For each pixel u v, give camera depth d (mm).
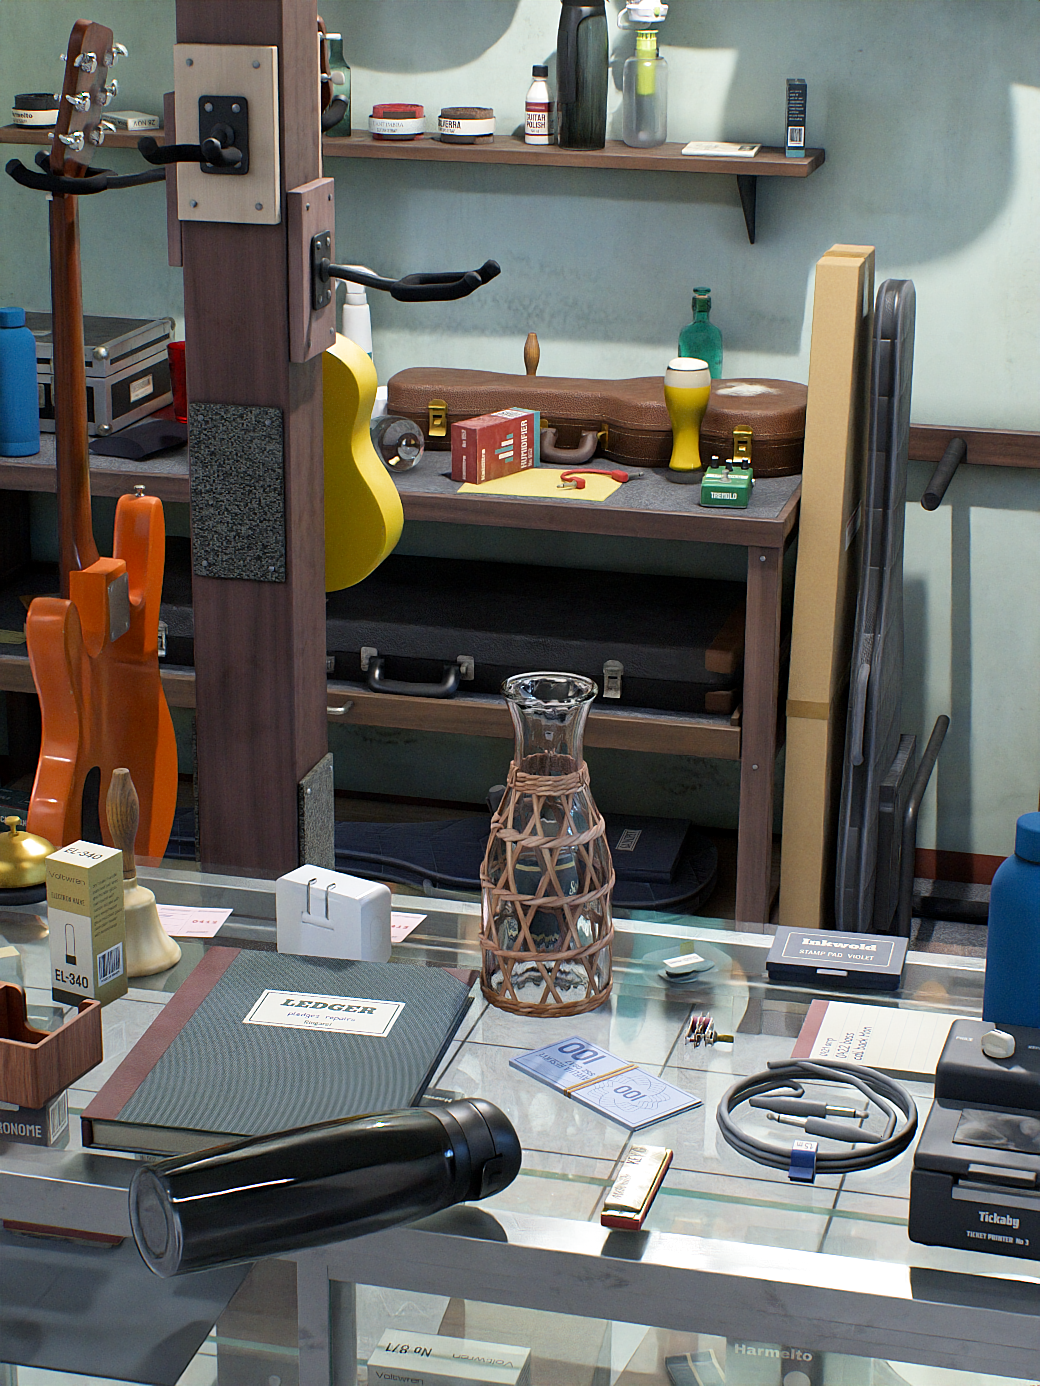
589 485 4113
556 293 4491
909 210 4306
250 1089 1967
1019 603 4450
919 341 4364
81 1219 1918
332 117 2887
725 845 4651
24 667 4317
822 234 4352
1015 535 4418
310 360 2836
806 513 4035
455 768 4794
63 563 2932
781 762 4637
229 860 2957
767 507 4002
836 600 4046
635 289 4456
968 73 4220
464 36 4402
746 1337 1816
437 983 2140
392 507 3006
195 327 2783
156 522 3045
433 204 4499
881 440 4059
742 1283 1797
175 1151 1923
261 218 2713
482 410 4287
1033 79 4198
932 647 4509
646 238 4426
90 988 2137
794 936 2250
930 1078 2036
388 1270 1866
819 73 4277
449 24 4403
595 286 4471
